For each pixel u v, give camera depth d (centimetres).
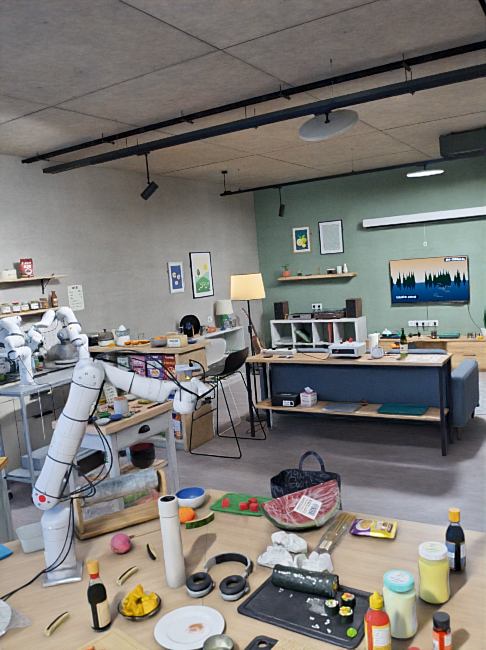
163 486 223.6
